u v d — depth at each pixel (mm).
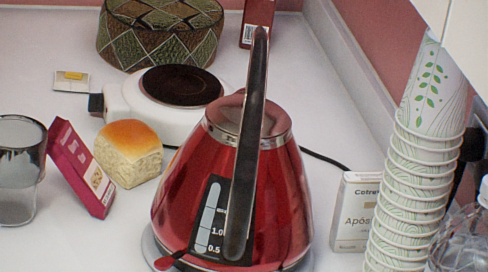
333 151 1961
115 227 1731
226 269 1606
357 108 2068
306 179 1648
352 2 2145
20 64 2060
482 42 911
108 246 1694
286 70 2154
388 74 1997
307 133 1995
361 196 1707
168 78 1941
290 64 2173
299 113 2042
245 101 1532
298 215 1624
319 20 2243
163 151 1825
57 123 1734
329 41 2194
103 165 1832
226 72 2123
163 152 1825
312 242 1759
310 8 2288
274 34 2258
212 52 2118
